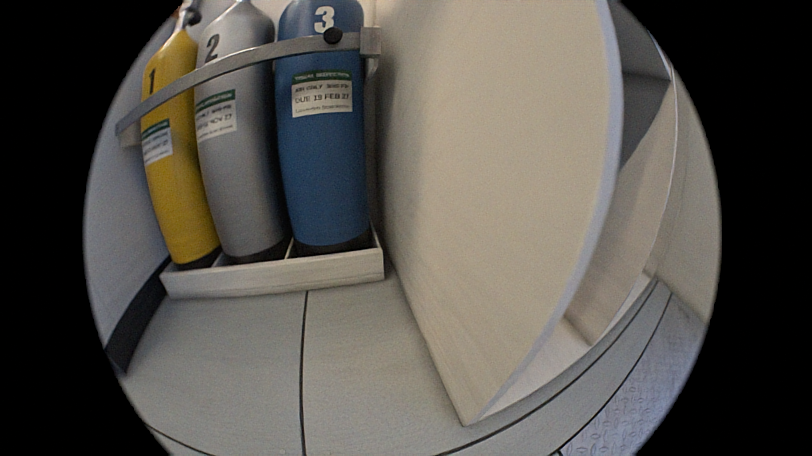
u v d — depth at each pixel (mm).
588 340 254
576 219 72
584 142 60
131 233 225
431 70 174
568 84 57
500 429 183
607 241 228
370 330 347
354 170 395
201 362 224
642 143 140
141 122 169
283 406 205
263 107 315
